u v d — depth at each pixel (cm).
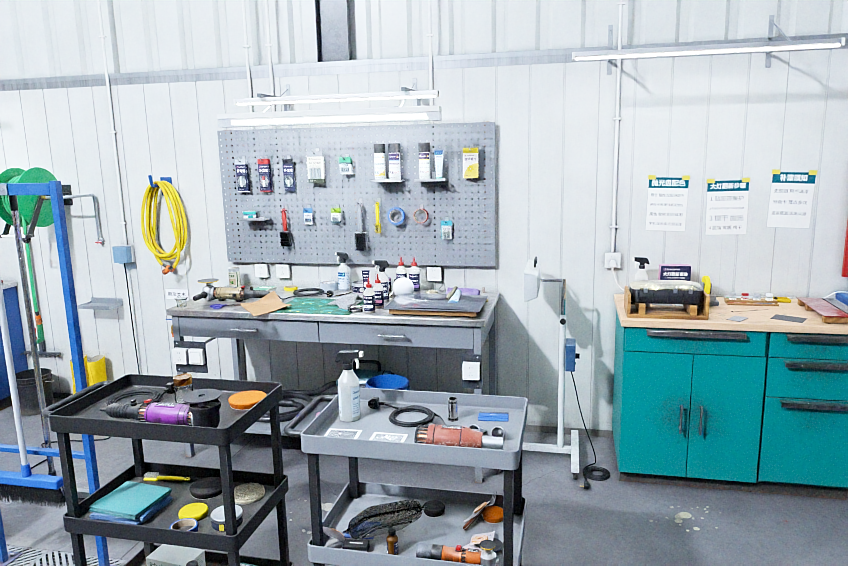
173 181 429.2
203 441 204.9
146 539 217.4
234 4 405.4
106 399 242.8
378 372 399.1
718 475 328.1
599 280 381.4
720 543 289.6
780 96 342.7
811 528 299.3
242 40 408.8
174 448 396.3
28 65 448.2
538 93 368.8
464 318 331.5
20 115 444.7
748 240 359.6
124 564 284.4
